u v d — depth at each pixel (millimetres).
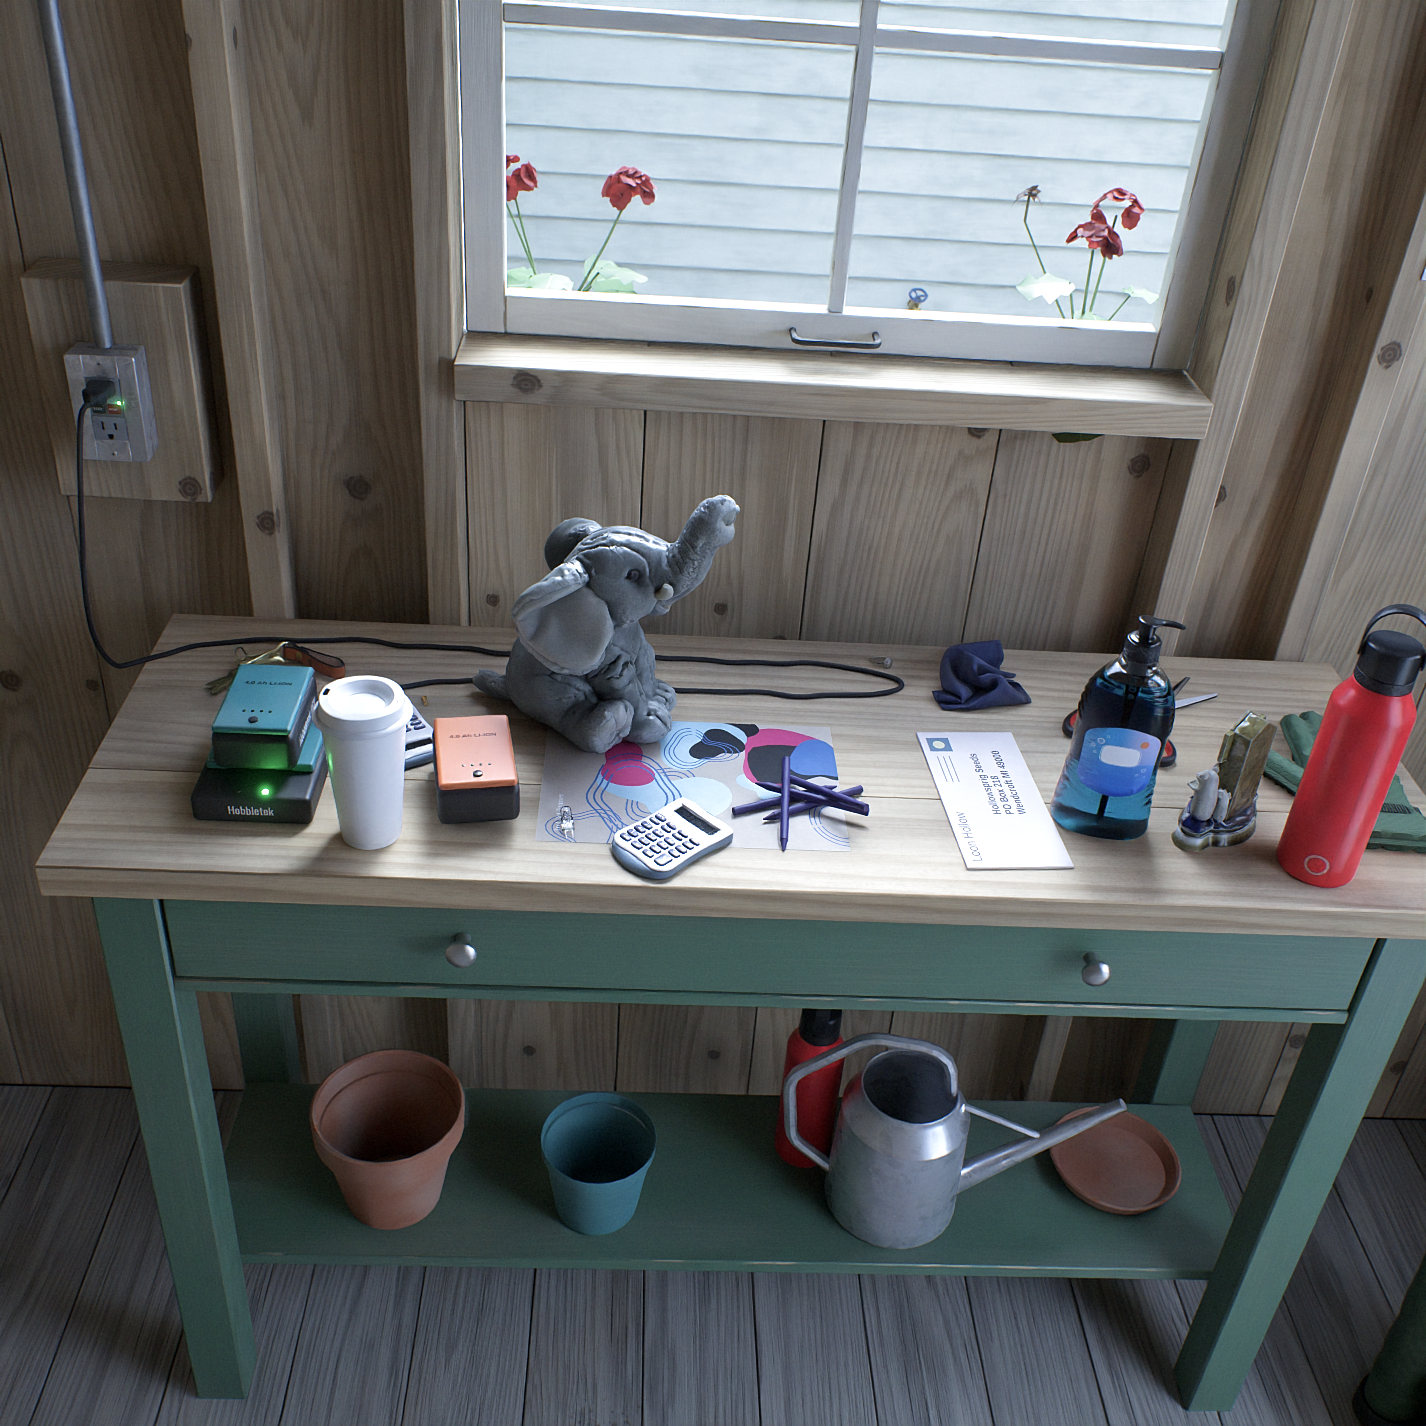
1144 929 1384
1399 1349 1799
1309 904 1380
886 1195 1766
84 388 1502
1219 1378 1838
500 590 1764
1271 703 1676
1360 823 1358
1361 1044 1519
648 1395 1848
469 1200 1833
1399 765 1587
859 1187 1783
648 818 1402
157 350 1523
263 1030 1921
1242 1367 1827
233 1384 1789
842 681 1655
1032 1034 2153
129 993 1434
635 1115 1829
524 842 1380
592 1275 1986
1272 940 1442
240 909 1384
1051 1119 2005
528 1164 1885
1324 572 1705
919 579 1771
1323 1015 1500
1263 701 1679
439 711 1552
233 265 1479
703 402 1550
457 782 1354
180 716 1513
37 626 1773
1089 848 1429
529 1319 1925
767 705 1603
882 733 1573
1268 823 1483
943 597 1785
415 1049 2180
